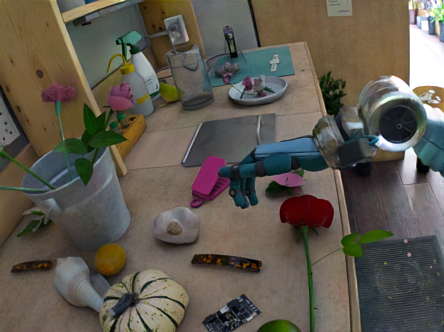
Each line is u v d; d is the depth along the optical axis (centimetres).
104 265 41.9
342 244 35.4
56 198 41.2
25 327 38.6
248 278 39.0
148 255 46.7
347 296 32.7
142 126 83.9
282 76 93.9
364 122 29.3
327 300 33.2
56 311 40.6
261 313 34.3
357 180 175.5
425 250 122.3
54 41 50.9
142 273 34.5
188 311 36.9
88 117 31.2
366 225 146.9
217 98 91.2
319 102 74.2
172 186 60.2
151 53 134.6
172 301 32.6
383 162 181.6
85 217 45.2
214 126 75.7
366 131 30.3
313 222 39.7
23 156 65.9
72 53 52.5
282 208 42.6
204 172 55.1
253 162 37.3
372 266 126.2
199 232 48.3
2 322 39.9
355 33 141.8
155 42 133.0
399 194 156.3
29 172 47.6
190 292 39.3
